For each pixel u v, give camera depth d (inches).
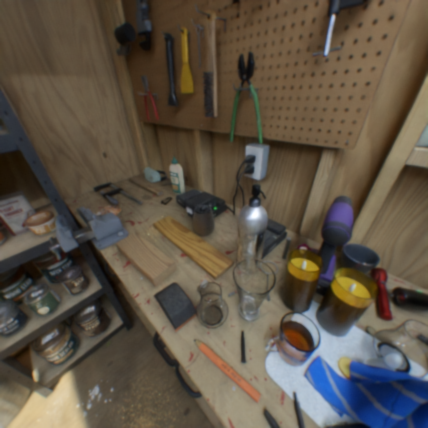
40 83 36.87
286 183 30.92
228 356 16.46
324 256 19.06
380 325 17.88
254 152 26.62
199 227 28.25
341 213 17.68
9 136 23.98
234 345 17.14
